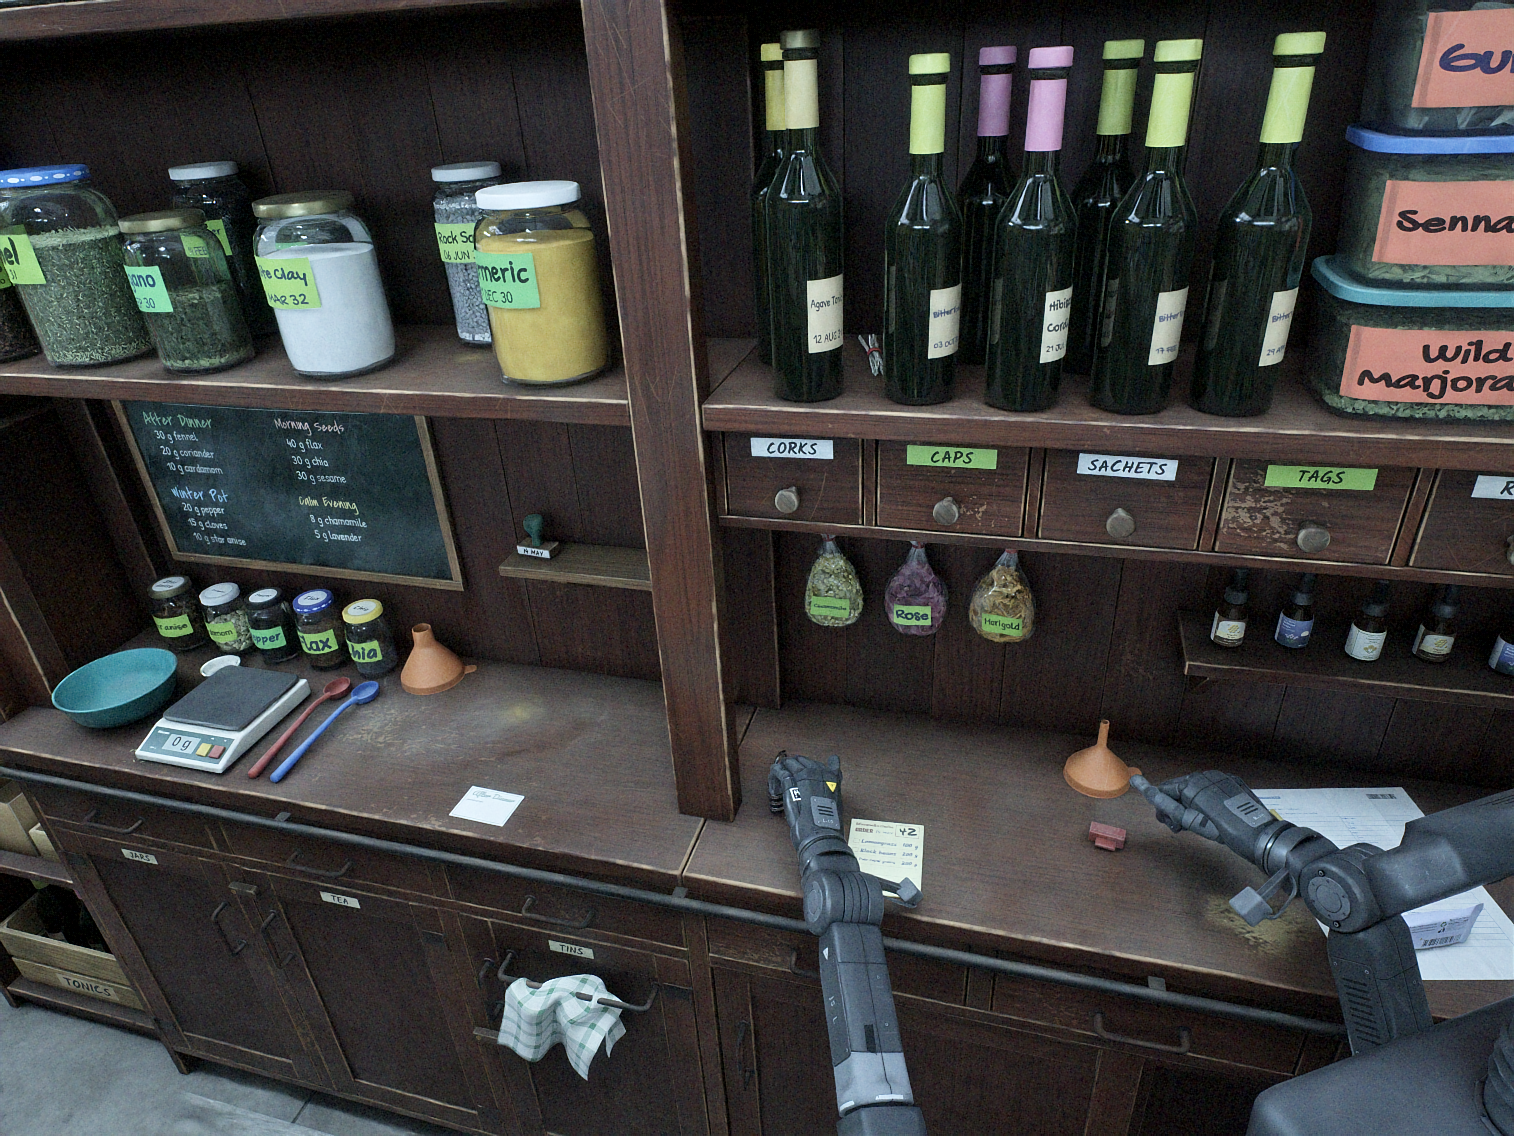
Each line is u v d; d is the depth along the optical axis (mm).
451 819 1320
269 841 1480
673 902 1183
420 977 1558
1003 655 1370
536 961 1444
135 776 1451
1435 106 737
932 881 1176
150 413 1592
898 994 1242
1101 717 1373
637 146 885
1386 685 1101
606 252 1243
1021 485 973
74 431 1630
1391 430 837
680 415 1007
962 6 1002
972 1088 1309
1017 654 1362
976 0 997
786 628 1453
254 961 1676
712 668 1162
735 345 1185
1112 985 1046
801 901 1171
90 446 1636
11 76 1365
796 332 947
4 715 1584
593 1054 1376
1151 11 960
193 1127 1892
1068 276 870
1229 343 854
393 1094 1772
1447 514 873
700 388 997
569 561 1430
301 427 1516
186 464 1625
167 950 1757
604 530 1459
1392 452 835
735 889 1195
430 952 1504
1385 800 1251
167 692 1560
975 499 995
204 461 1610
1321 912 916
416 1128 1865
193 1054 1930
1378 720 1257
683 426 1013
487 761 1424
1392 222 783
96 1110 1935
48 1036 2092
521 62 1156
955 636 1377
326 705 1572
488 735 1478
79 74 1333
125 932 1758
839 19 1040
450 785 1382
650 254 932
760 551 1361
